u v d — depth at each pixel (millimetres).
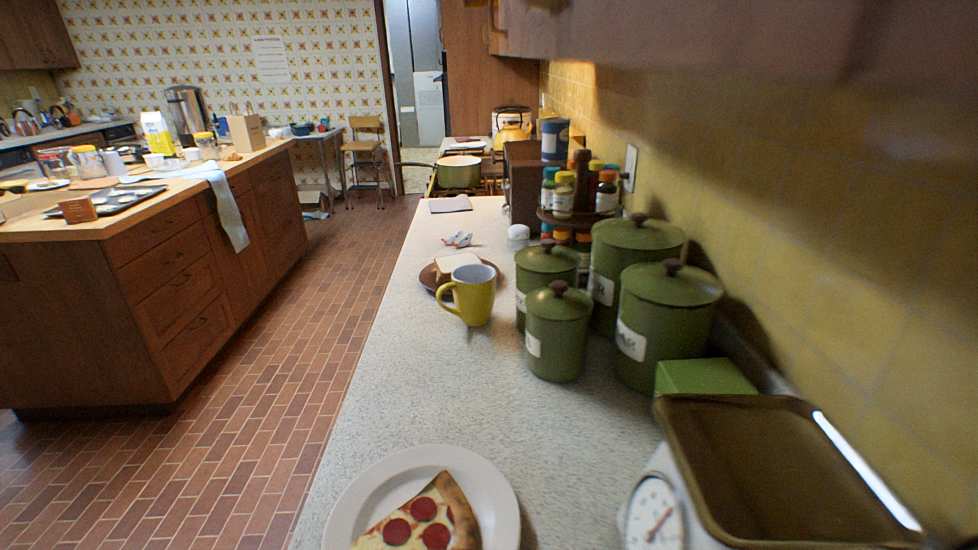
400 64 6938
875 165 440
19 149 3434
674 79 881
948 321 376
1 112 3875
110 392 1872
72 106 4062
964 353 364
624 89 1182
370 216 4355
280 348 2408
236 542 1445
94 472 1710
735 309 695
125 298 1679
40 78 4232
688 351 657
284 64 4361
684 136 847
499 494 533
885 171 429
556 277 789
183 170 2256
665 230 797
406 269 1145
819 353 523
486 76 2790
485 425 657
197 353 2070
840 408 495
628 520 477
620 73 1210
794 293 562
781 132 575
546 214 1027
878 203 438
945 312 378
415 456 587
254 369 2251
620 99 1218
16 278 1625
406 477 567
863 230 456
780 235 584
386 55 4349
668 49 181
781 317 588
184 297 1991
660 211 973
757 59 124
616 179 957
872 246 447
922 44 78
